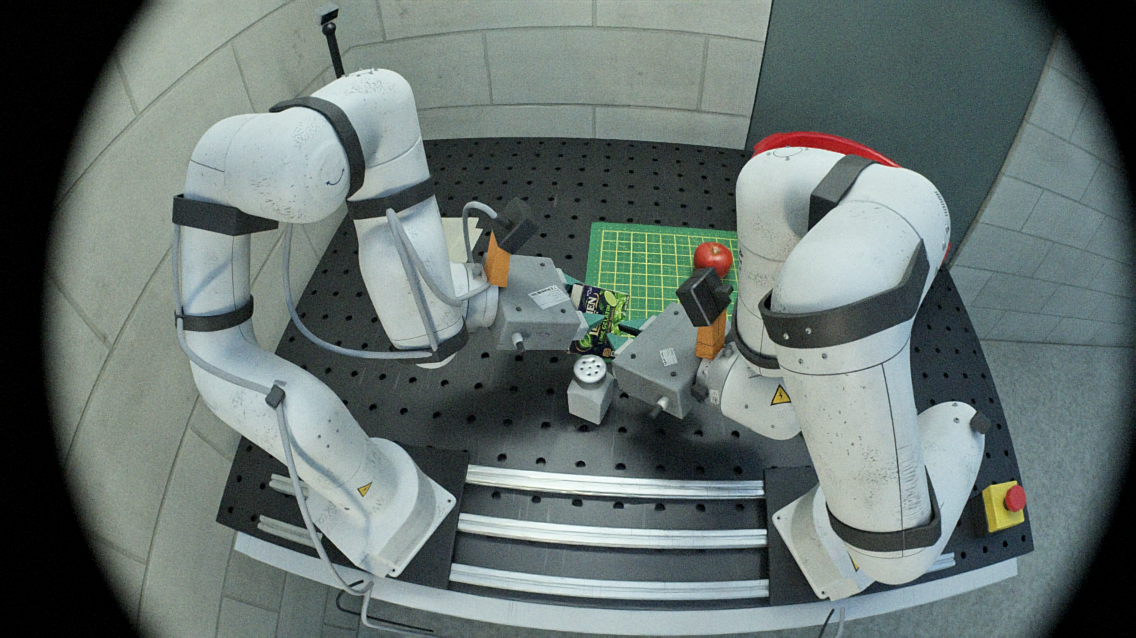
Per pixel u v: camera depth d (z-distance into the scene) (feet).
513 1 3.017
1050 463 4.410
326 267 2.740
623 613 1.643
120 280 1.429
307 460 1.102
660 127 3.848
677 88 3.546
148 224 1.585
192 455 1.940
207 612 1.775
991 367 5.445
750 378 1.528
